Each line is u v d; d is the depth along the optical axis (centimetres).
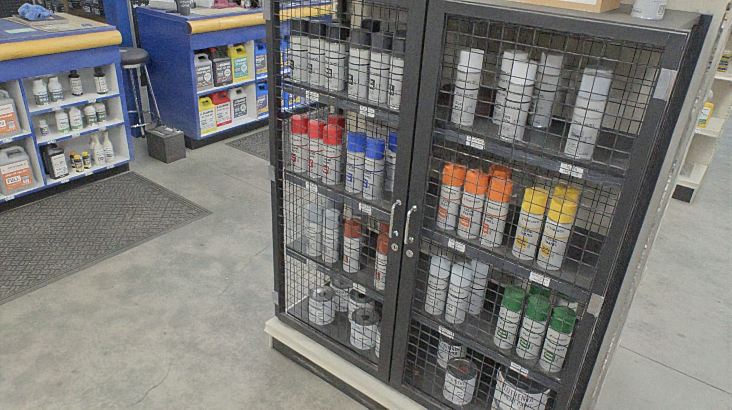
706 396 222.7
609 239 127.1
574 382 147.5
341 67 168.8
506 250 146.0
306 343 216.2
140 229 313.6
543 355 158.3
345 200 182.2
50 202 336.5
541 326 156.3
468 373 170.3
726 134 526.6
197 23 373.9
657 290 287.7
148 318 246.8
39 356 222.8
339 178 187.0
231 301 260.8
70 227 311.3
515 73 132.7
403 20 184.2
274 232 205.4
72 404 202.3
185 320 247.0
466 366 186.8
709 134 366.0
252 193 362.5
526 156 133.3
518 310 158.9
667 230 347.4
